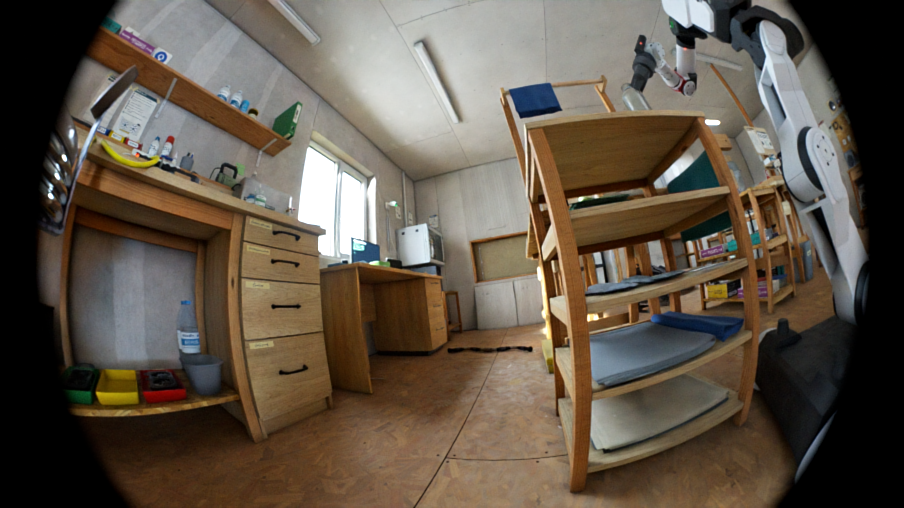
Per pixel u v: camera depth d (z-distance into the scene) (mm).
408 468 489
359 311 1213
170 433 240
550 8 1172
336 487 364
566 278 404
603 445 347
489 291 3342
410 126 2650
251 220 703
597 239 685
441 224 3763
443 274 3613
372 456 542
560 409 628
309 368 834
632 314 979
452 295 3517
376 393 1133
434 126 2712
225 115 839
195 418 426
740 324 265
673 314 573
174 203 396
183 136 656
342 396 1063
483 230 3549
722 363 475
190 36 431
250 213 687
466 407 907
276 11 837
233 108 828
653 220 505
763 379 172
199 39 513
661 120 393
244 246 663
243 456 360
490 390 1070
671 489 160
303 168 1684
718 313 987
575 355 374
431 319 2119
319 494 319
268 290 740
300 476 371
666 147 507
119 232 309
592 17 1170
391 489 389
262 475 314
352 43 1397
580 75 1900
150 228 492
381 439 656
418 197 3971
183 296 669
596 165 642
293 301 851
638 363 375
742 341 236
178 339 539
